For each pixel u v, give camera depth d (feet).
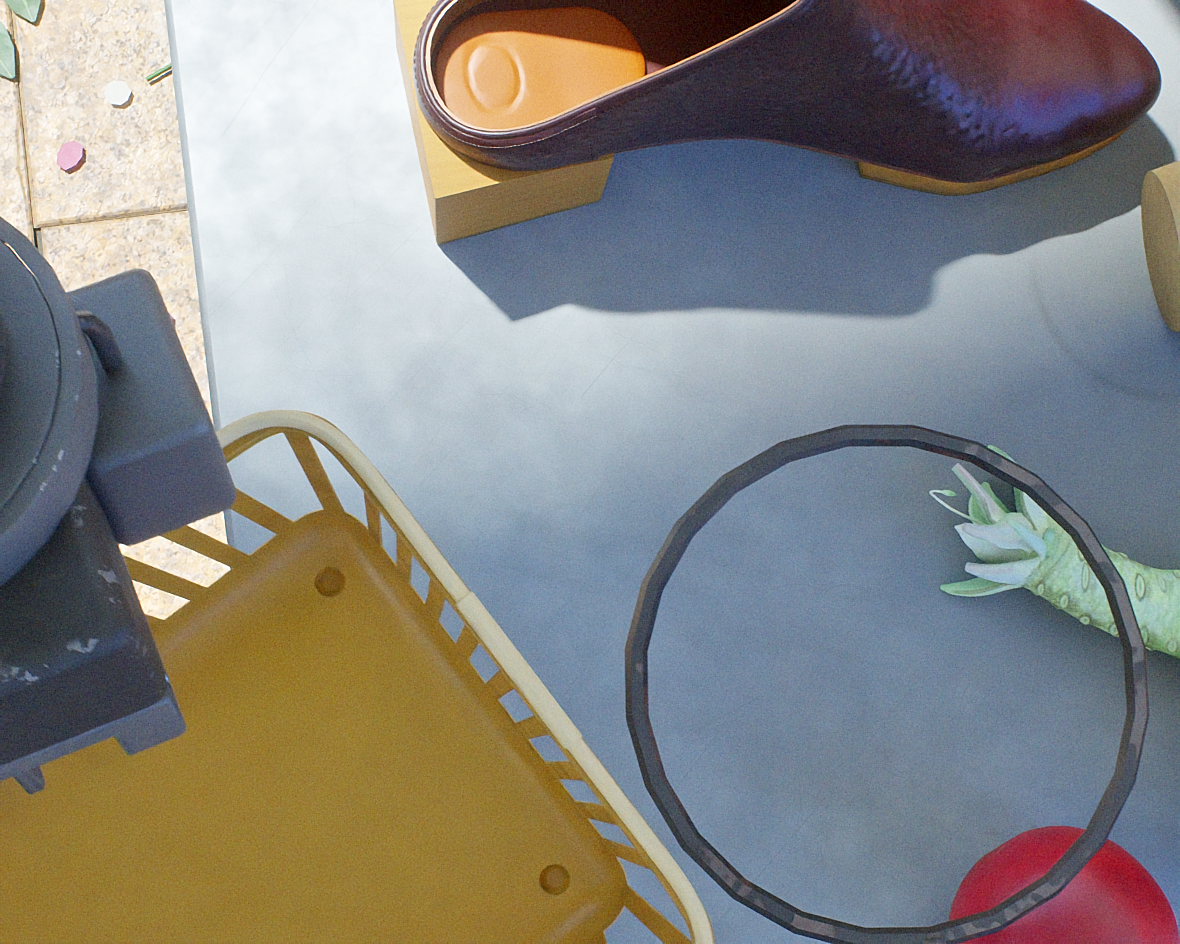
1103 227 2.436
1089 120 2.311
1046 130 2.299
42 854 1.523
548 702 1.256
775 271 2.405
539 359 2.371
